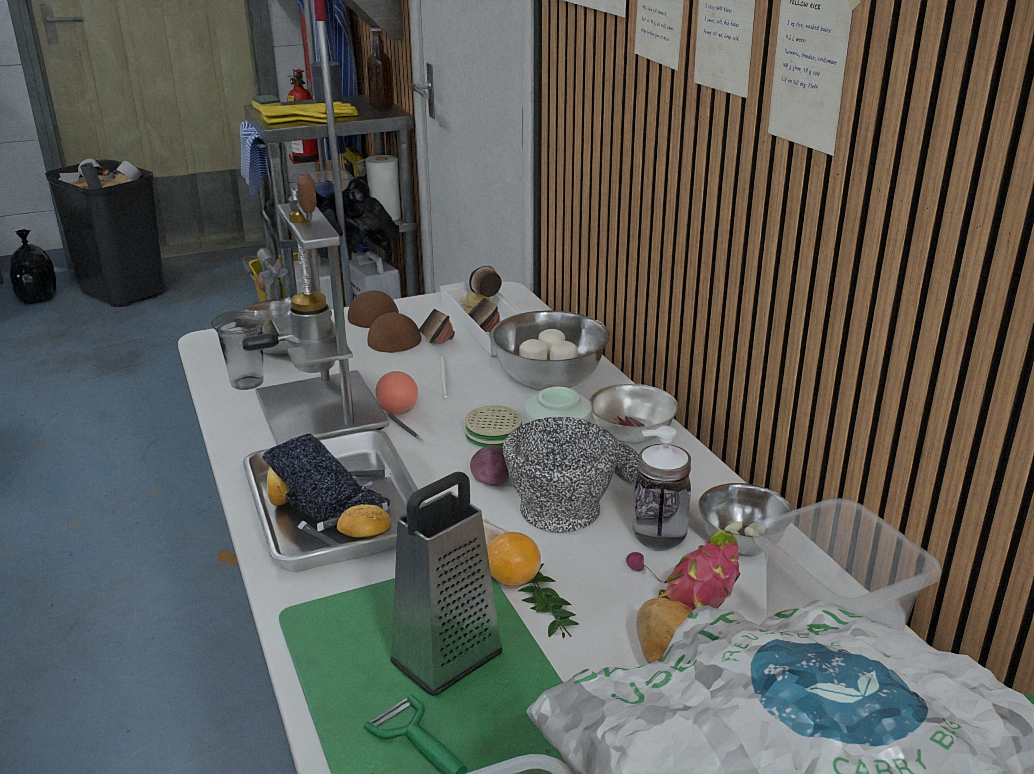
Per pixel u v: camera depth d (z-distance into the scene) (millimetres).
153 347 3726
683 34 1635
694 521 1481
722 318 1693
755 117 1499
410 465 1620
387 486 1564
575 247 2174
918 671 826
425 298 2226
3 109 4066
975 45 1121
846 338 1416
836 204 1367
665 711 793
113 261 3953
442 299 2181
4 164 4153
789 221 1469
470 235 2813
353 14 3529
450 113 2778
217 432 1715
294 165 4619
